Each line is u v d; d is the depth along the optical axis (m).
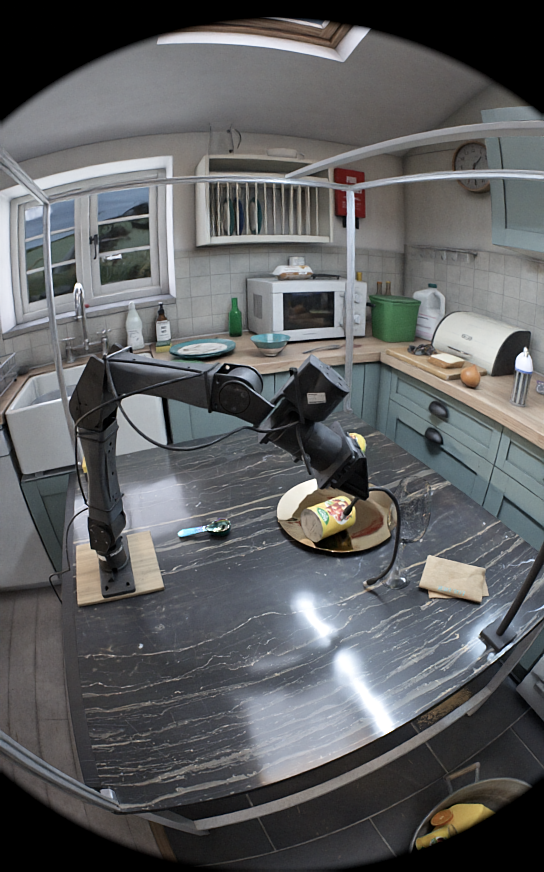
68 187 1.453
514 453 1.014
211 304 1.811
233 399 0.524
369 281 2.055
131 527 0.913
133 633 0.632
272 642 0.630
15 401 1.204
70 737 0.897
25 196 1.364
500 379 1.278
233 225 1.488
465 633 0.604
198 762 0.413
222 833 0.656
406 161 1.733
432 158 1.542
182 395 0.537
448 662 0.554
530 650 0.946
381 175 1.778
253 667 0.582
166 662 0.582
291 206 1.505
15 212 1.383
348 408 1.501
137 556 0.809
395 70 0.969
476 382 1.146
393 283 2.113
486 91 0.960
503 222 1.045
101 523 0.685
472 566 0.729
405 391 1.491
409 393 1.469
